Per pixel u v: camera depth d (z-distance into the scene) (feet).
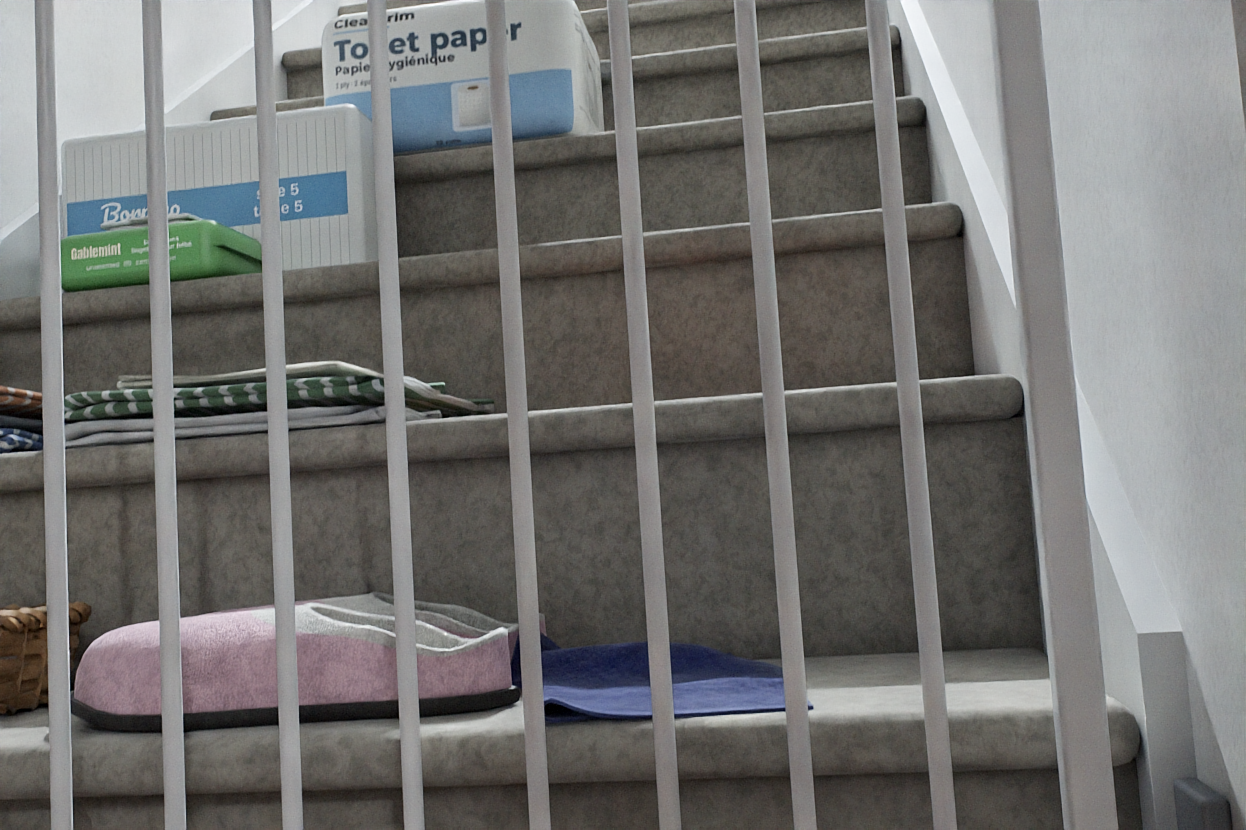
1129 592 1.960
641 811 2.078
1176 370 1.796
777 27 6.420
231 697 2.251
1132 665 1.928
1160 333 1.865
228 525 3.139
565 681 2.425
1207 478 1.687
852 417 2.820
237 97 6.255
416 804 1.911
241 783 2.121
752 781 2.051
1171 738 1.862
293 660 1.970
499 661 2.304
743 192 4.682
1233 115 1.473
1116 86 2.013
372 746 2.086
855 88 5.483
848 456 2.891
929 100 4.382
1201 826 1.705
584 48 5.044
